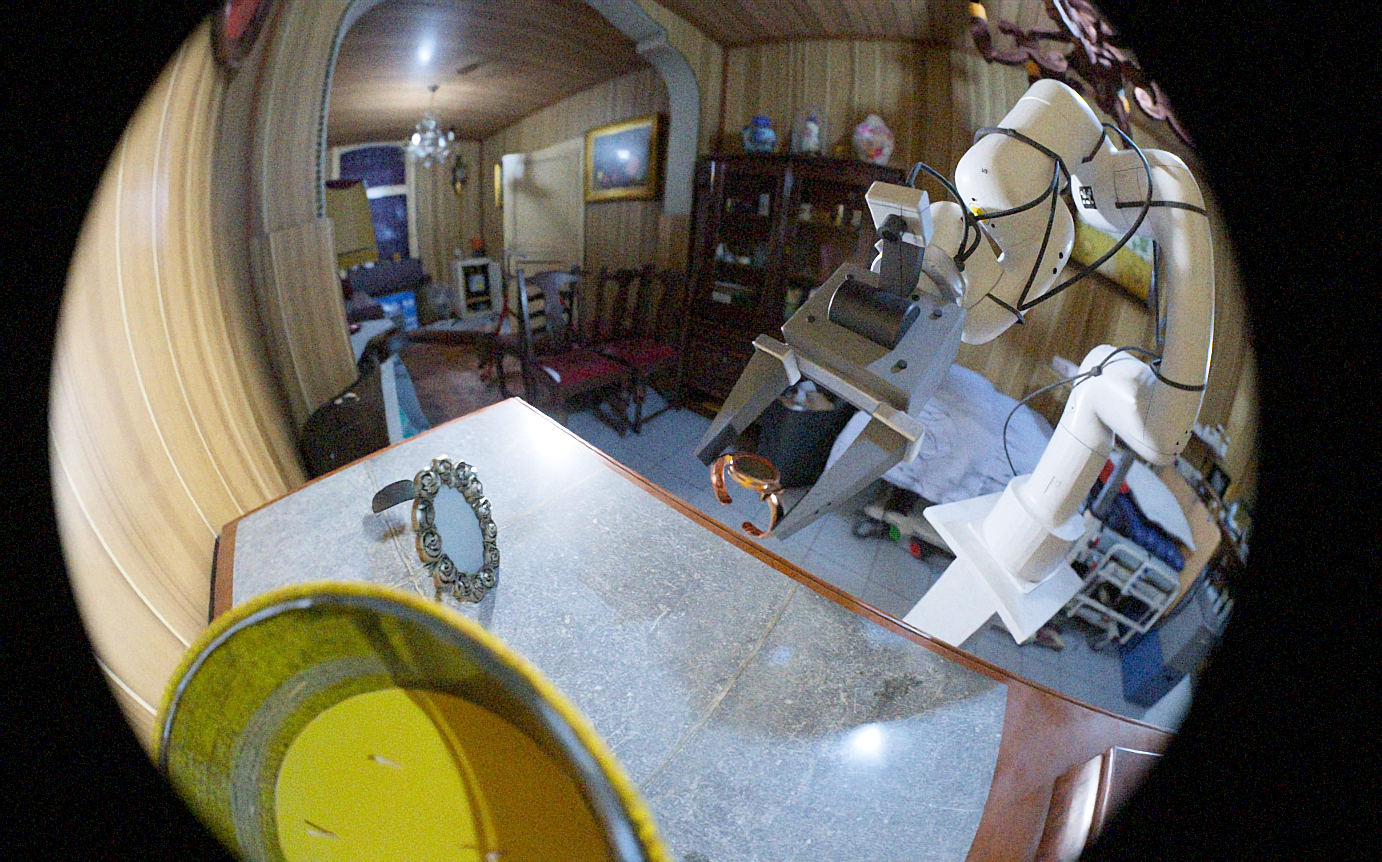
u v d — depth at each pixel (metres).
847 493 0.176
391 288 3.479
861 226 1.386
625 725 0.171
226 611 0.135
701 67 1.502
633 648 0.221
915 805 0.095
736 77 1.617
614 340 2.392
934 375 0.172
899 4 0.592
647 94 2.057
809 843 0.093
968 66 0.718
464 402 2.362
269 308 0.634
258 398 0.518
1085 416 0.184
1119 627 0.535
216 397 0.289
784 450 1.612
